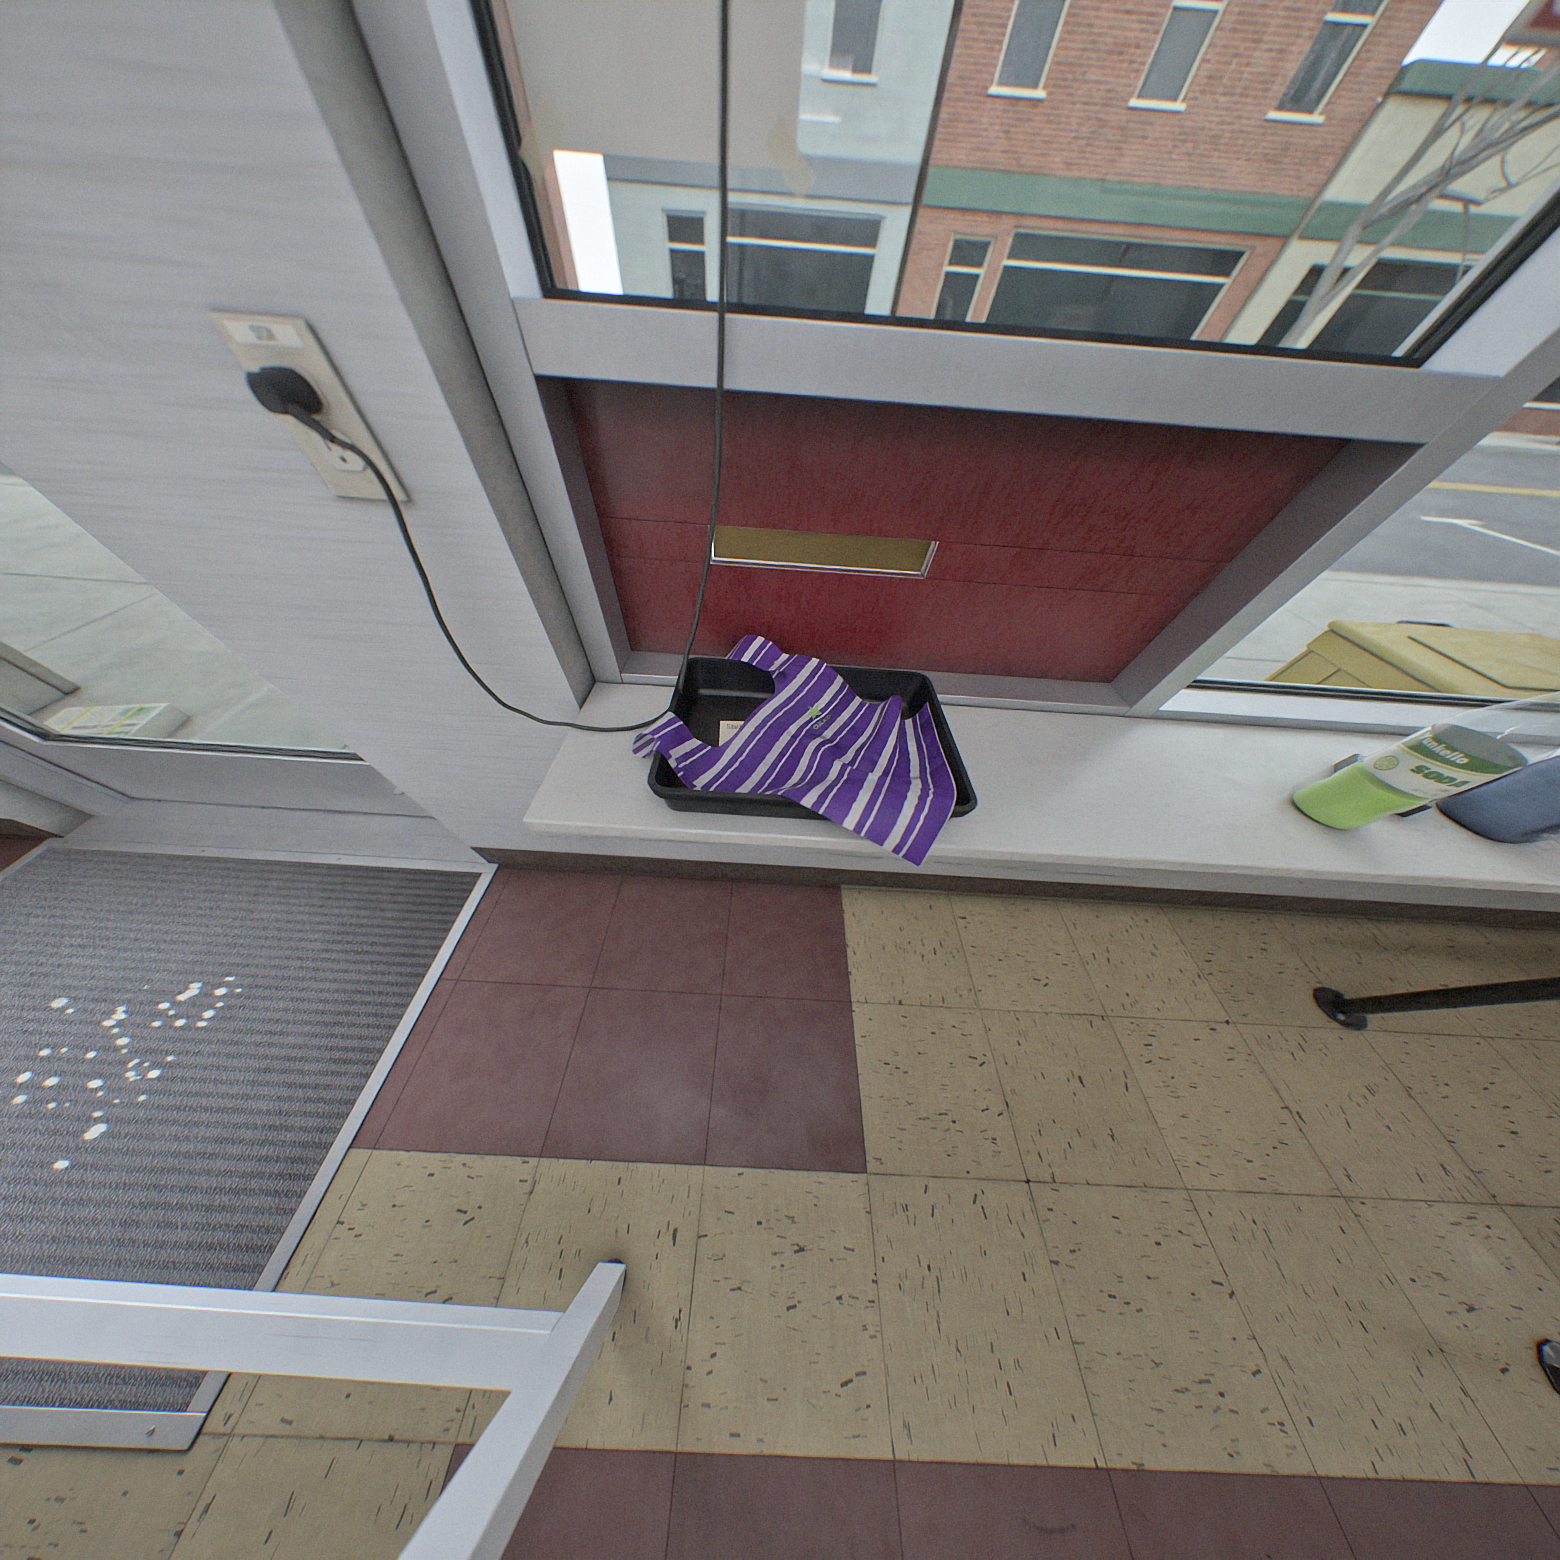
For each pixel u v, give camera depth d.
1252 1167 0.758
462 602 0.455
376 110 0.248
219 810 1.139
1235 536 0.484
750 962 0.951
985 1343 0.610
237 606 0.472
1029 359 0.329
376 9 0.229
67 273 0.269
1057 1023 0.900
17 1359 0.555
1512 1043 0.923
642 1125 0.752
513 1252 0.644
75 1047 0.779
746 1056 0.830
